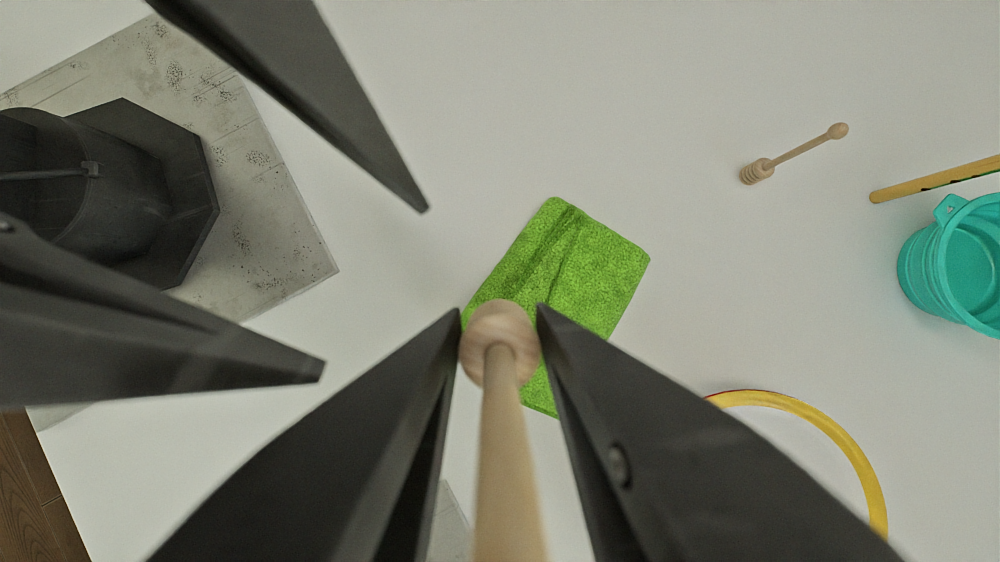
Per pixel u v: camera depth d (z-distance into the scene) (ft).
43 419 1.254
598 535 0.222
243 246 1.273
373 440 0.178
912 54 1.287
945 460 1.204
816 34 1.300
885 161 1.267
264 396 1.270
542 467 1.234
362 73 1.332
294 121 1.327
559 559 1.215
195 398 1.276
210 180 1.282
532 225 1.230
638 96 1.302
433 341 0.276
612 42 1.316
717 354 1.242
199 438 1.267
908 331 1.231
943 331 1.229
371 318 1.278
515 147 1.302
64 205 1.017
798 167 1.273
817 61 1.294
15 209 0.979
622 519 0.227
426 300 1.277
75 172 0.981
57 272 0.207
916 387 1.220
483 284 1.226
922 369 1.223
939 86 1.278
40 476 3.632
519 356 0.301
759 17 1.308
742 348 1.241
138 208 1.154
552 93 1.310
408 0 1.344
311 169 1.315
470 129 1.309
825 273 1.249
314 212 1.305
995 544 1.185
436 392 0.261
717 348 1.243
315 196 1.308
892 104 1.278
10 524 3.611
